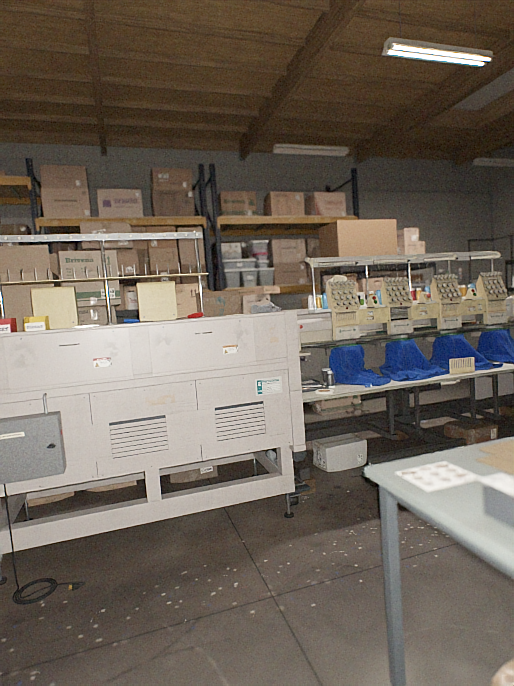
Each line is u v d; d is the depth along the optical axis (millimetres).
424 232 9360
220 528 2687
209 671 1620
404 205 9169
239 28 4812
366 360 3827
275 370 2588
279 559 2308
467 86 5896
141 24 4514
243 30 4844
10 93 5765
